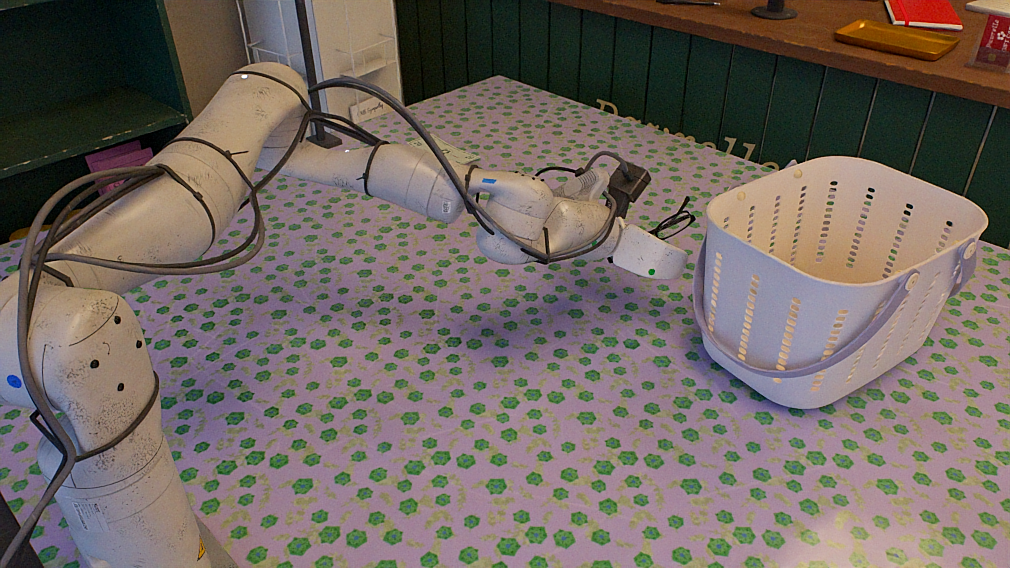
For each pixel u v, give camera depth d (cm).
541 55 208.4
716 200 96.0
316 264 122.8
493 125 167.4
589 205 98.2
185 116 175.6
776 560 77.5
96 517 62.3
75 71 182.5
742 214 100.7
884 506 82.8
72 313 54.5
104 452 58.5
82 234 64.3
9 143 163.3
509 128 166.0
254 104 83.2
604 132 163.8
